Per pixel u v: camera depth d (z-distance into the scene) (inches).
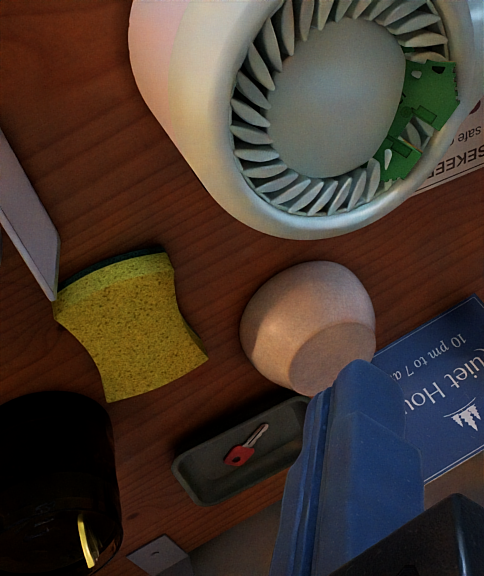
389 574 2.75
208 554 21.27
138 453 16.60
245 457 18.08
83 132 10.76
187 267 13.42
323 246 14.58
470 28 7.16
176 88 7.03
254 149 7.21
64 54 9.88
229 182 7.16
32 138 10.49
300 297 13.82
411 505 4.85
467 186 15.20
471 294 17.98
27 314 12.59
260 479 18.44
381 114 7.56
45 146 10.66
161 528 19.23
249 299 14.71
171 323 12.81
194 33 6.51
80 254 12.21
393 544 2.86
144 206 12.11
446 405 16.59
